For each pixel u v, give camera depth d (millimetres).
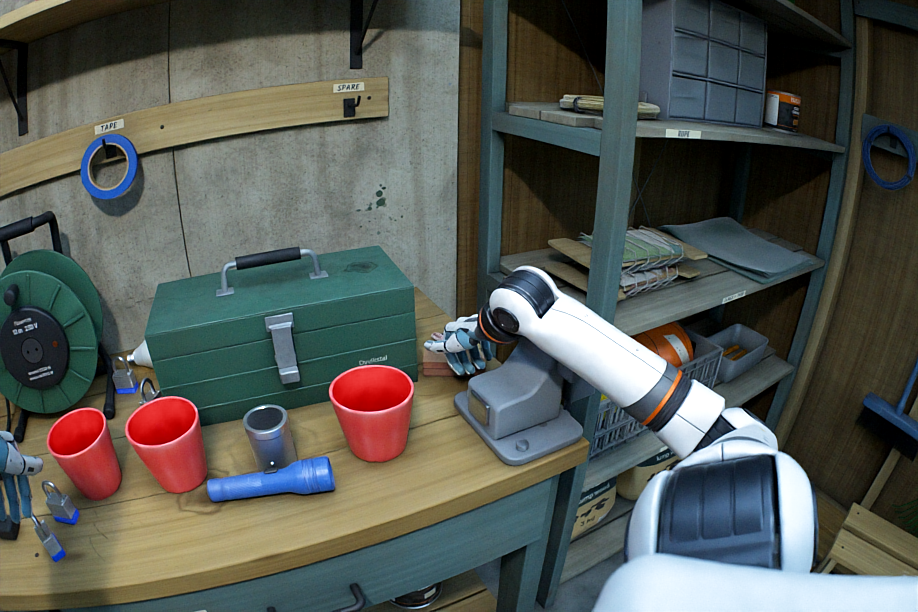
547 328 583
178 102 738
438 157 1063
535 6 1093
